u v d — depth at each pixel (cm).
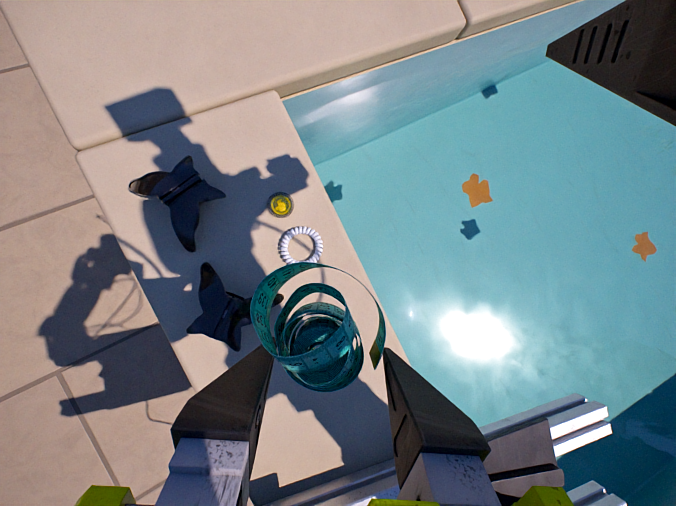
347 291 33.9
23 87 72.1
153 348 73.9
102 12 30.2
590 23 6.7
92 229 73.0
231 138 32.2
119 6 30.6
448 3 40.8
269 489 30.1
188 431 8.6
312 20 35.7
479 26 43.9
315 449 31.5
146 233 29.4
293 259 32.0
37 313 68.9
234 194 31.8
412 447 10.0
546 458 32.8
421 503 7.6
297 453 31.1
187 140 31.1
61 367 69.2
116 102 29.8
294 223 33.1
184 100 31.4
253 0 34.1
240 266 31.3
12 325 67.6
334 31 36.3
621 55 6.0
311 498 29.5
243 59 33.3
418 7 39.5
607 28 6.3
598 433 35.5
